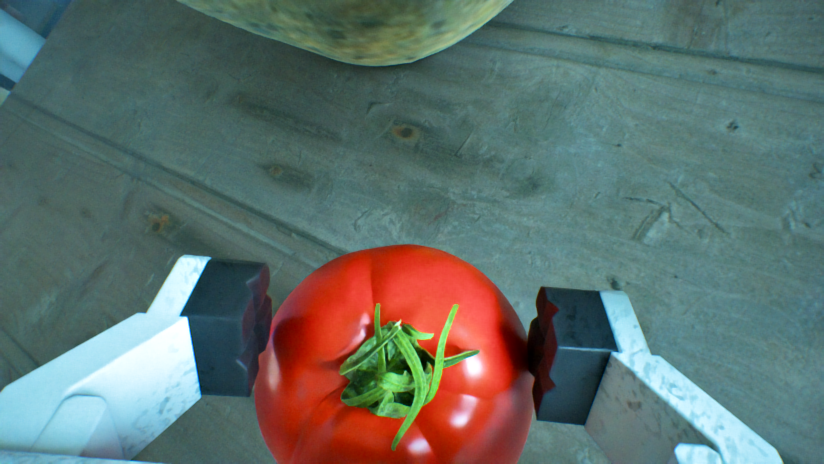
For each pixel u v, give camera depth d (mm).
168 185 412
